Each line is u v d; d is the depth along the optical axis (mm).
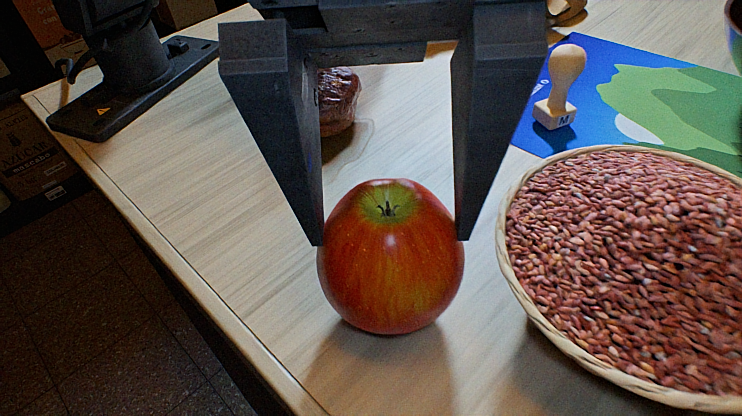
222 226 328
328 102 366
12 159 1601
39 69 1650
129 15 424
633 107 387
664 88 403
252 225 326
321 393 237
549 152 355
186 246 317
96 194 1845
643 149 255
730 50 340
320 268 222
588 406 222
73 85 498
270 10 189
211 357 1296
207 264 304
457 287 222
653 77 417
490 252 292
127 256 1594
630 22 497
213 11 1860
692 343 176
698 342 172
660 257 179
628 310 184
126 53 426
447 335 254
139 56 434
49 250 1645
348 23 169
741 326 173
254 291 286
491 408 225
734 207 191
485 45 154
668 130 362
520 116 169
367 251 199
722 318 174
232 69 159
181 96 463
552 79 348
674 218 179
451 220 218
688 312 176
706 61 430
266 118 171
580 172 233
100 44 409
